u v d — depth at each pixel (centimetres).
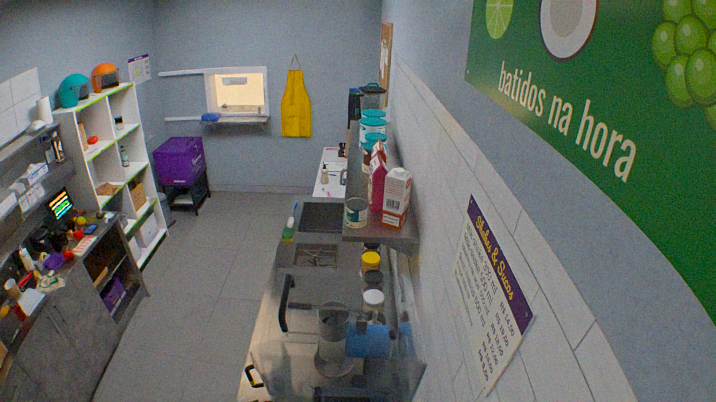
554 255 34.6
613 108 24.4
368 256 172.6
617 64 23.1
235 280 292.9
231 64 346.4
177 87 356.3
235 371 213.9
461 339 63.9
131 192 279.1
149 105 335.9
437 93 93.2
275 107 374.1
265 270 307.4
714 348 11.6
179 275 290.8
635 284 21.6
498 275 48.4
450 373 68.4
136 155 289.2
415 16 127.7
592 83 27.2
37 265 150.2
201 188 405.6
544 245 36.9
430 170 100.1
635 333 20.5
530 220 40.7
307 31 331.3
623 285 23.1
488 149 56.3
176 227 354.5
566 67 31.4
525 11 39.2
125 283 250.2
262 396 116.8
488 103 55.9
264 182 423.6
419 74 120.4
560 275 33.0
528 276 40.2
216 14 316.2
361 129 168.0
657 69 18.2
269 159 407.4
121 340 218.1
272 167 413.0
